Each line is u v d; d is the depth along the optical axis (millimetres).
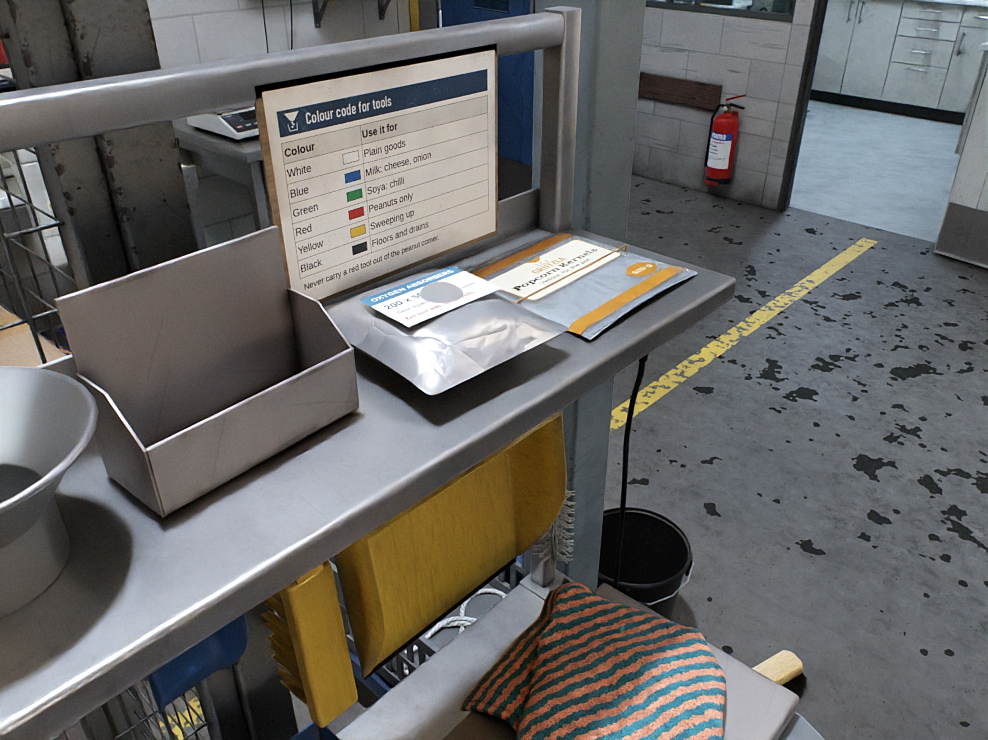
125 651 357
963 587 2184
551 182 762
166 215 581
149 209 570
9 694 337
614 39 779
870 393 3018
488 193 688
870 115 6688
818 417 2880
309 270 576
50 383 410
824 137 6096
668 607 1880
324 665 669
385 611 771
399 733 856
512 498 873
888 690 1903
